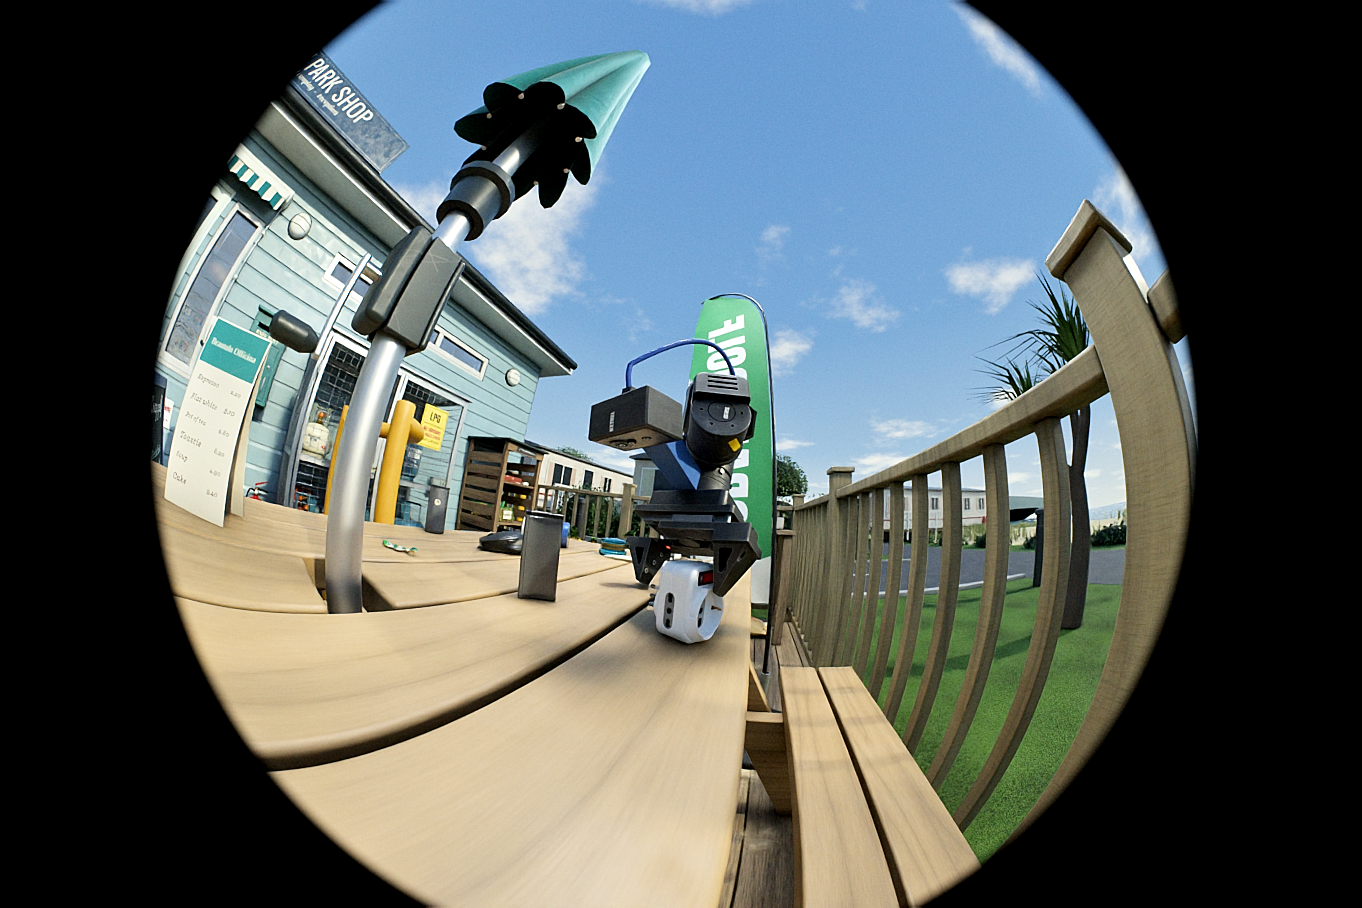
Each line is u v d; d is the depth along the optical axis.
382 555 0.242
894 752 0.234
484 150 0.316
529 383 3.603
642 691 0.141
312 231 0.751
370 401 0.173
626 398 0.226
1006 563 0.249
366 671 0.070
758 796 0.451
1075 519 0.791
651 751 0.088
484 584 0.279
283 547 0.114
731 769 0.077
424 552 0.322
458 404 1.879
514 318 2.760
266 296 0.564
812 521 1.737
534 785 0.054
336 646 0.070
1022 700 0.102
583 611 0.271
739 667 0.180
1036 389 0.191
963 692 0.222
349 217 1.015
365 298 0.162
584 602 0.301
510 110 0.294
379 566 0.208
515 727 0.085
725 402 0.284
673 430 0.233
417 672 0.093
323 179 0.583
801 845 0.112
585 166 0.380
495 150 0.336
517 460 3.447
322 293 1.033
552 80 0.189
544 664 0.156
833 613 1.063
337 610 0.121
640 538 0.301
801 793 0.206
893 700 0.418
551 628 0.212
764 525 1.008
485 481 2.517
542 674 0.152
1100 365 0.082
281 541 0.119
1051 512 0.166
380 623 0.118
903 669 0.438
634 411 0.217
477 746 0.064
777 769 0.422
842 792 0.187
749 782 0.522
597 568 0.503
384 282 0.159
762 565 0.971
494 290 2.361
